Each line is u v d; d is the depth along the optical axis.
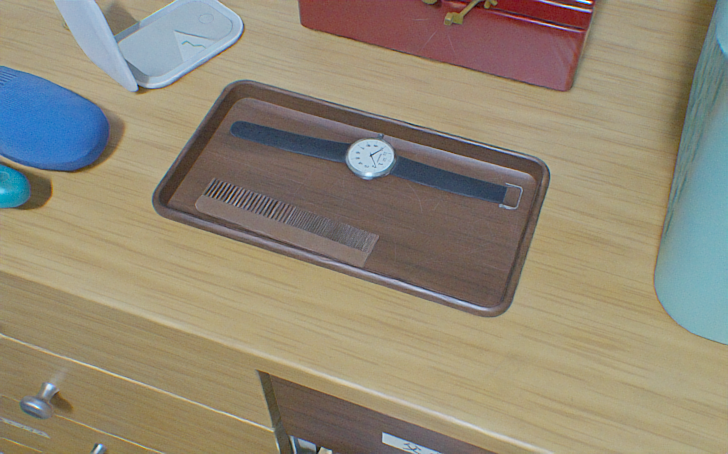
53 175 0.527
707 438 0.425
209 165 0.528
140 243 0.496
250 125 0.547
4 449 1.062
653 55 0.600
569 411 0.432
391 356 0.451
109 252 0.492
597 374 0.445
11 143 0.499
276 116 0.555
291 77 0.584
